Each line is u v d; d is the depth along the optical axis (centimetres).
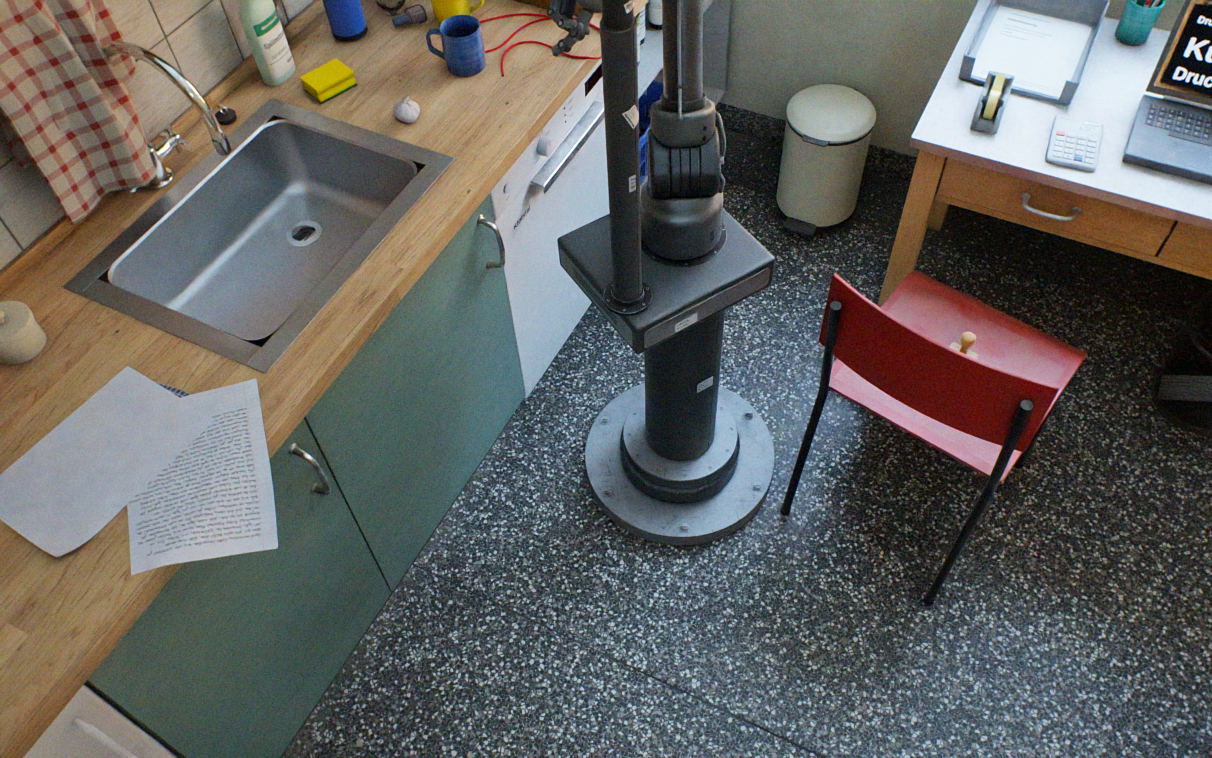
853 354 193.8
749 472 248.5
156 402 159.2
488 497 252.1
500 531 246.2
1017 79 227.2
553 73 207.7
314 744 216.5
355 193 208.9
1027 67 229.7
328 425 173.5
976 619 228.3
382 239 179.7
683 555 240.6
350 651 212.2
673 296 183.4
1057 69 228.9
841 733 214.0
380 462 195.1
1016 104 222.8
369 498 196.2
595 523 246.6
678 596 234.2
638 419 247.8
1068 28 238.1
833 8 283.7
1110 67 229.5
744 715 217.0
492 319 218.6
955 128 218.6
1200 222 201.2
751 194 315.2
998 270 292.3
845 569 236.9
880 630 227.5
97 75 168.4
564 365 276.7
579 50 212.1
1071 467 251.5
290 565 178.2
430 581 238.7
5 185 169.4
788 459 255.8
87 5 162.2
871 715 216.1
